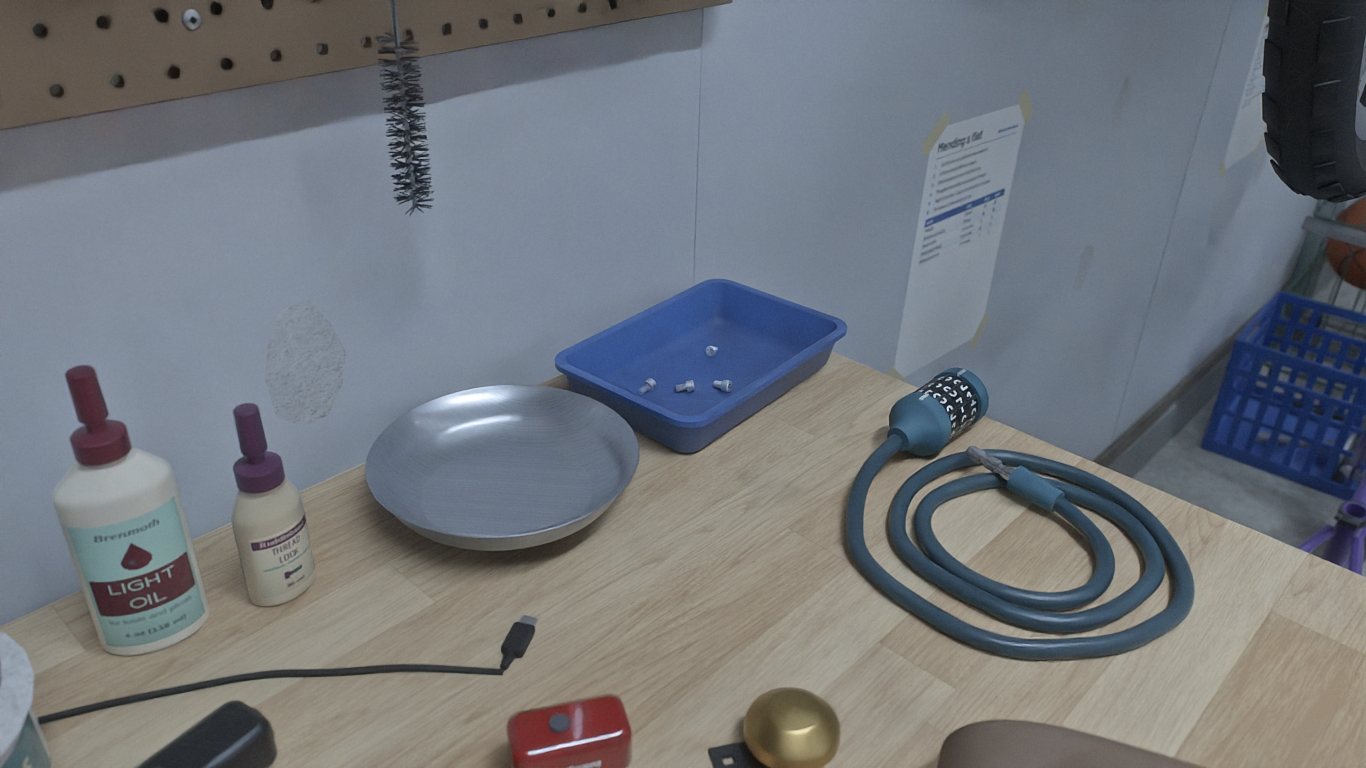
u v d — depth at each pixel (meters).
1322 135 0.655
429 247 0.657
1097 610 0.537
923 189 1.099
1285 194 2.327
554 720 0.439
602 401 0.691
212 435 0.593
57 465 0.534
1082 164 1.395
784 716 0.448
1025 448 0.686
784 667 0.510
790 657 0.516
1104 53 1.316
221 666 0.501
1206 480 2.171
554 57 0.675
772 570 0.573
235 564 0.565
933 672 0.510
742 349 0.790
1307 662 0.522
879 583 0.556
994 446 0.687
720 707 0.487
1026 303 1.428
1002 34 1.103
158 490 0.476
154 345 0.549
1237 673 0.514
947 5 1.002
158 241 0.531
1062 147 1.326
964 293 1.267
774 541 0.595
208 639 0.516
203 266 0.553
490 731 0.471
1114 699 0.497
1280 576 0.580
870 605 0.550
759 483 0.644
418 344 0.678
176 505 0.488
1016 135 1.214
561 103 0.693
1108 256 1.605
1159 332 1.975
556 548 0.584
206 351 0.572
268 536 0.515
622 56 0.718
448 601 0.544
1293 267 2.690
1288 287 2.448
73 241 0.501
